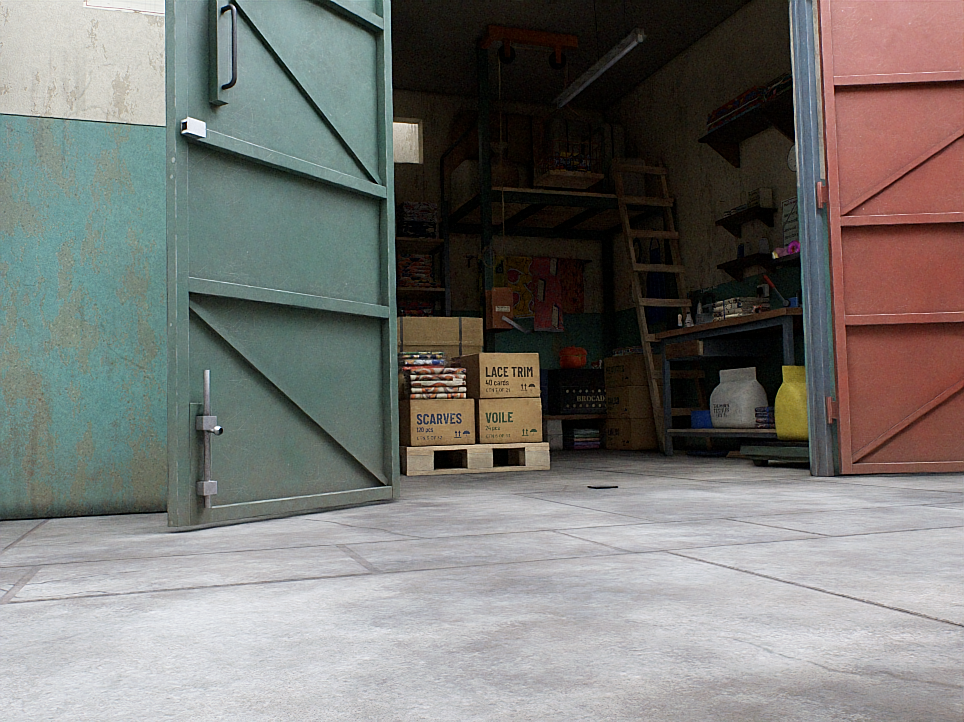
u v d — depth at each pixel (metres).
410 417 4.526
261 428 2.558
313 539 2.073
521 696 0.855
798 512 2.390
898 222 3.658
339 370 2.848
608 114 8.416
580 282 8.168
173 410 2.281
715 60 6.749
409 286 7.270
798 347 5.866
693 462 5.111
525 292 7.992
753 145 6.312
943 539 1.817
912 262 3.679
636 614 1.199
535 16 6.496
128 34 2.895
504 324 6.449
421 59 7.213
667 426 6.157
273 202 2.643
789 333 4.943
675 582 1.424
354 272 2.933
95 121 2.850
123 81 2.882
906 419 3.631
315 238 2.786
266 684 0.916
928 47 3.724
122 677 0.955
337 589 1.436
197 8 2.442
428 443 4.546
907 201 3.694
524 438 4.718
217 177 2.470
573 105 8.357
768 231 6.157
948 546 1.722
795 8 3.832
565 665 0.959
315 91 2.821
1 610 1.333
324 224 2.824
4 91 2.766
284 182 2.686
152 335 2.863
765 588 1.357
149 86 2.907
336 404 2.828
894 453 3.641
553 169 6.561
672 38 6.931
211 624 1.202
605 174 7.123
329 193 2.851
